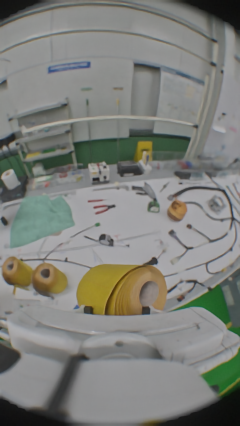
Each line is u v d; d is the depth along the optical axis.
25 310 0.087
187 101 1.743
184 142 2.560
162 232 0.666
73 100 1.531
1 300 0.389
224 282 1.108
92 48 0.977
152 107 1.973
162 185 0.906
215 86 1.353
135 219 0.717
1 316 0.337
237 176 1.117
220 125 0.884
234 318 0.777
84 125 1.902
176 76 1.350
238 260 0.525
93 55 1.086
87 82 1.352
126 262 0.567
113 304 0.143
